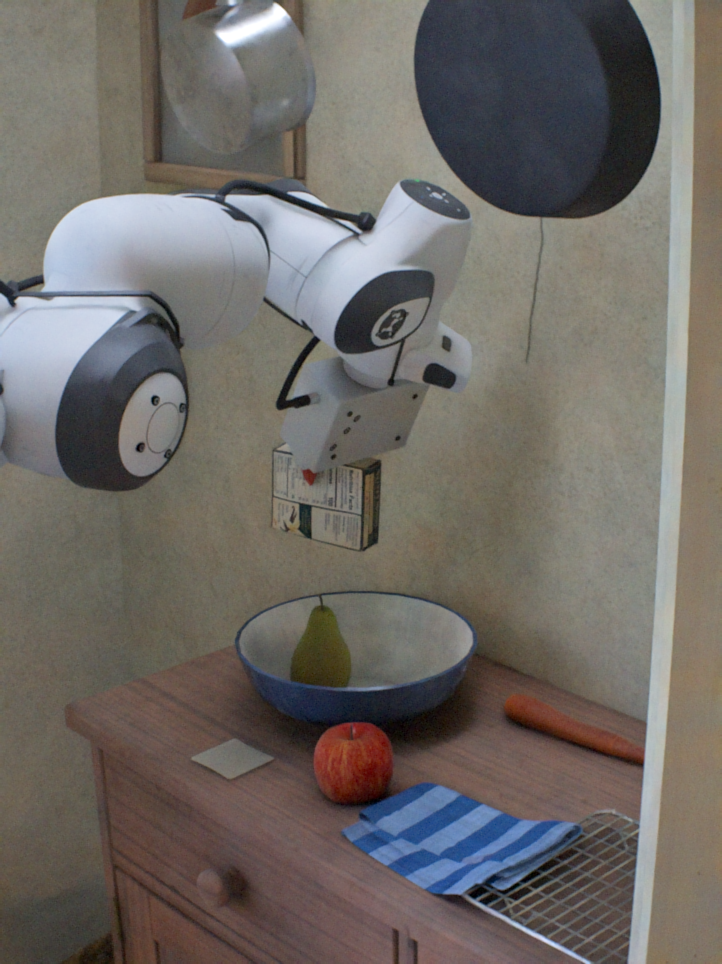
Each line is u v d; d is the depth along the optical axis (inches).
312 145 67.22
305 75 53.09
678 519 22.20
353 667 63.96
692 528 22.25
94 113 78.85
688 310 21.24
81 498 83.93
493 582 64.96
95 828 89.55
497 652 65.71
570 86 42.13
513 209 45.67
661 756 23.42
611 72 41.17
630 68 41.39
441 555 66.97
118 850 62.85
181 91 54.49
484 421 63.26
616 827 52.50
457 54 44.79
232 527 77.99
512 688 63.08
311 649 60.64
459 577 66.43
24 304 39.46
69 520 83.69
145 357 37.94
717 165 20.62
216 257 42.29
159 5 72.71
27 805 85.76
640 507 58.14
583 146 42.68
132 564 85.97
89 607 85.89
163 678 64.25
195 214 42.33
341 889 50.29
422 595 68.46
